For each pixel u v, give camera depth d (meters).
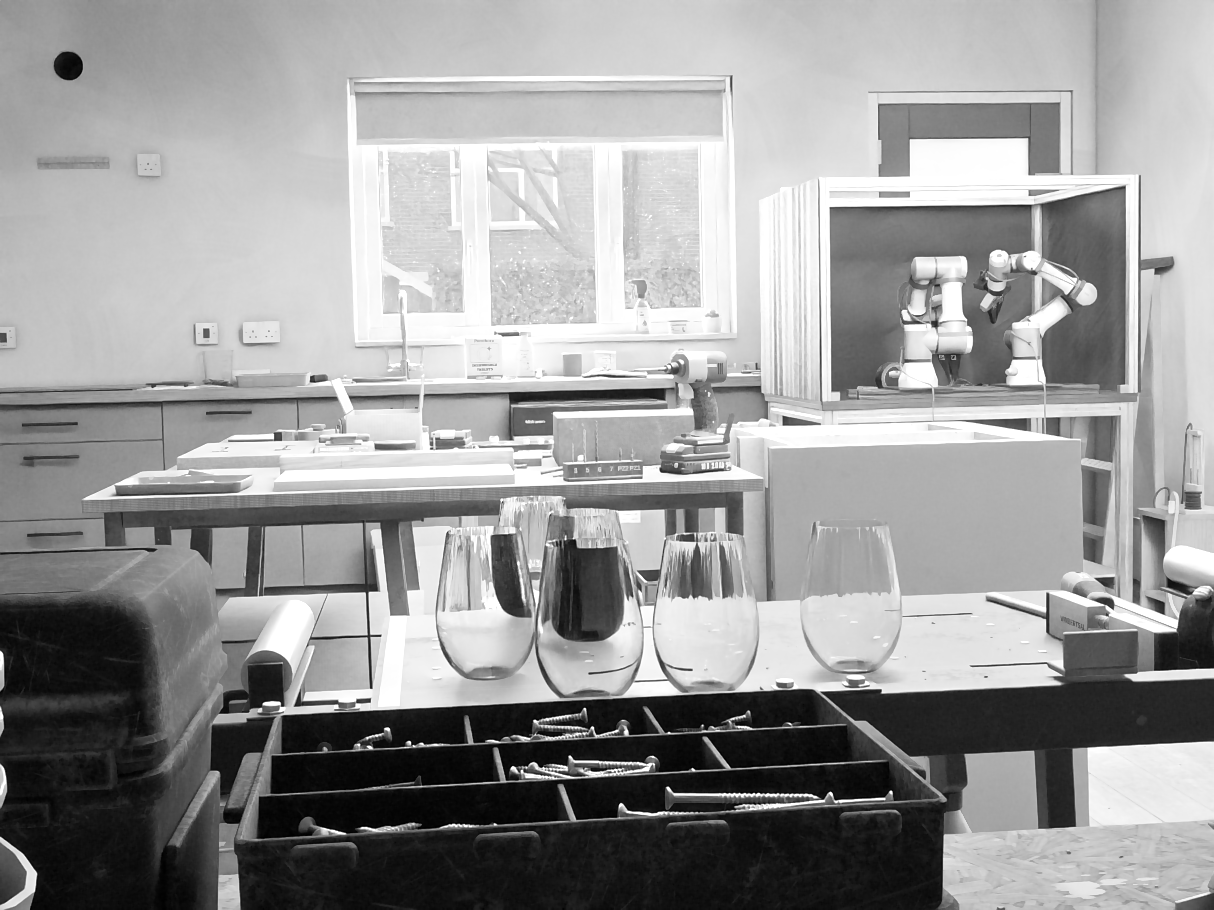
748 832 0.685
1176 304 6.227
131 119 6.492
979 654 1.479
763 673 1.417
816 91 6.783
